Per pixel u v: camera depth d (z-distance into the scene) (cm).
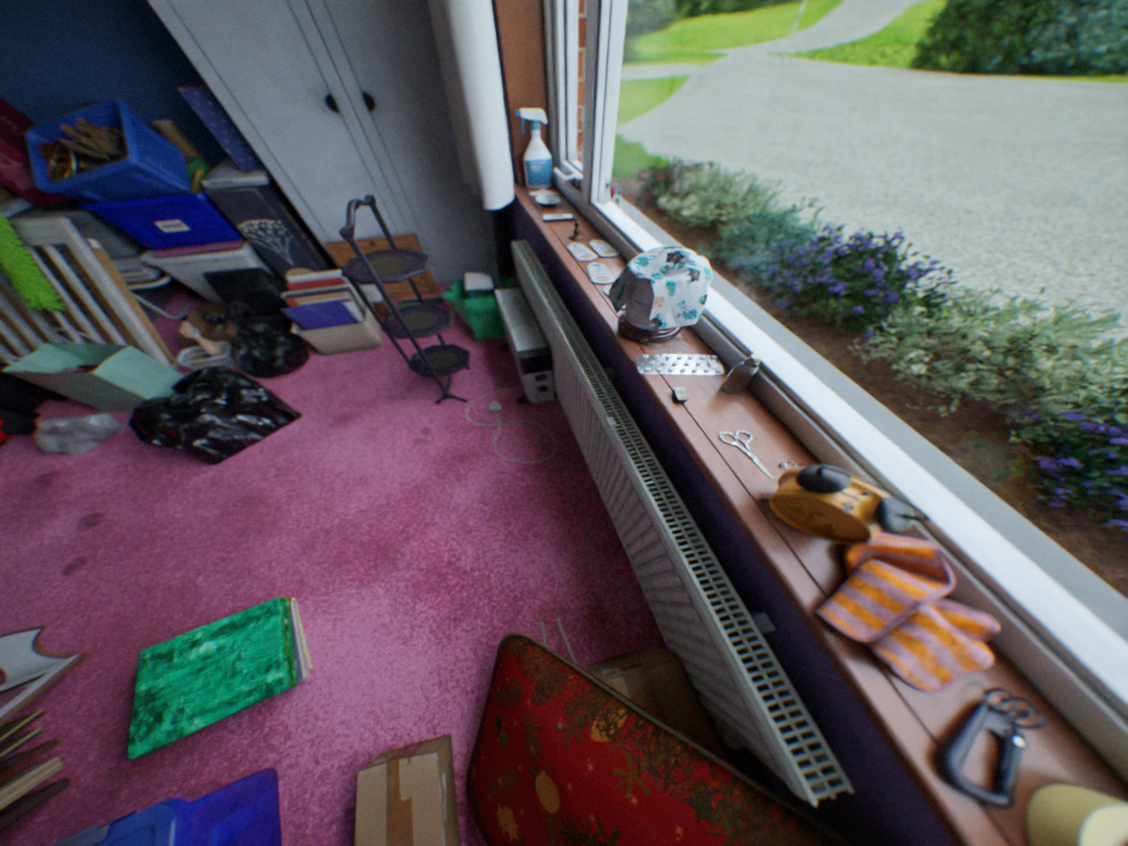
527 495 123.2
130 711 86.5
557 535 113.5
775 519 46.6
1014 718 32.2
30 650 88.4
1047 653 33.1
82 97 151.4
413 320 122.1
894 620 35.3
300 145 143.7
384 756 77.4
